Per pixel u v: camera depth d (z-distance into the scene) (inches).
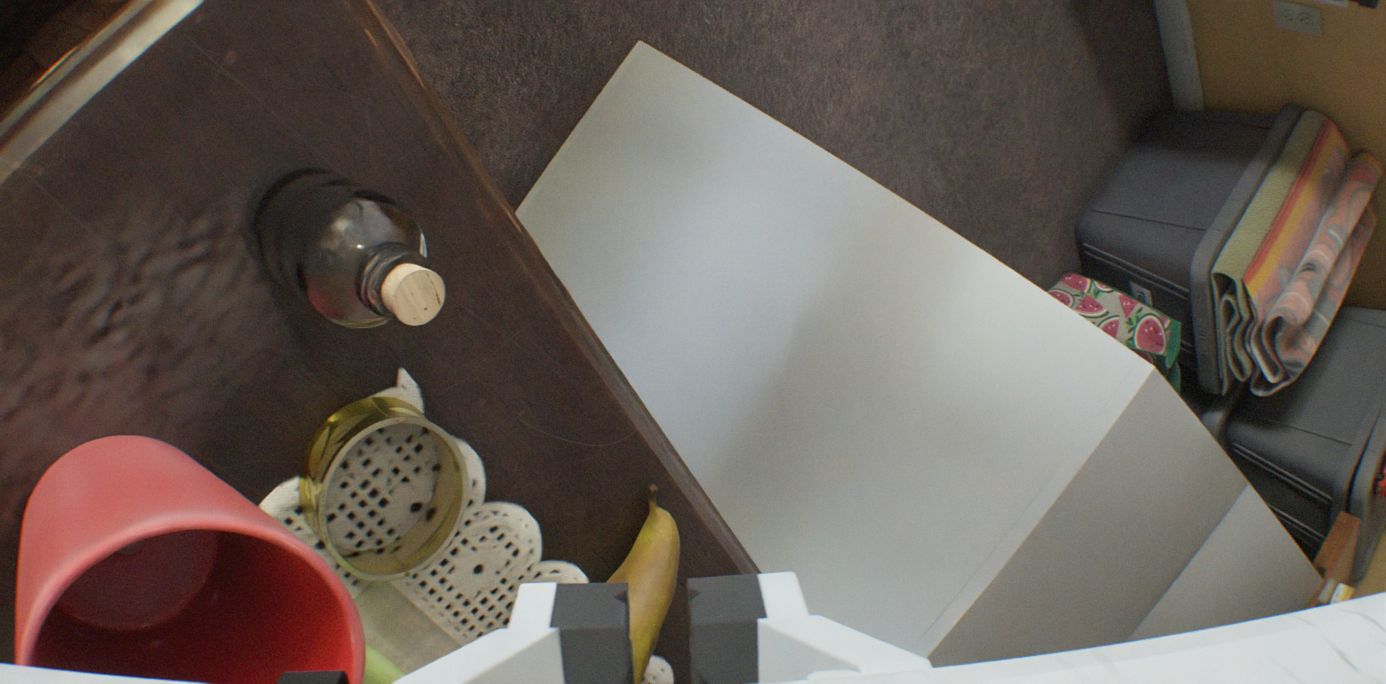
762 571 34.83
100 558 9.35
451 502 15.86
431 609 16.96
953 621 29.88
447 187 15.04
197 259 12.91
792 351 37.35
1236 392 86.18
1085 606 35.07
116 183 11.89
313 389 14.57
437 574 16.89
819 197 39.06
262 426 14.20
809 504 34.63
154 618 13.44
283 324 14.00
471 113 48.80
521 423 17.13
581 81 52.11
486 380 16.46
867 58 64.51
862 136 66.25
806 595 33.42
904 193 70.51
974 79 71.98
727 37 57.09
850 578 32.64
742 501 36.40
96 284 12.07
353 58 13.51
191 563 13.66
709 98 44.95
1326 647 3.49
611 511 18.97
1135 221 81.57
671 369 40.74
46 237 11.46
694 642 5.11
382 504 15.86
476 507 16.97
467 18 47.09
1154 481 32.82
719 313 40.19
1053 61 77.80
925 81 68.65
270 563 12.81
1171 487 34.01
